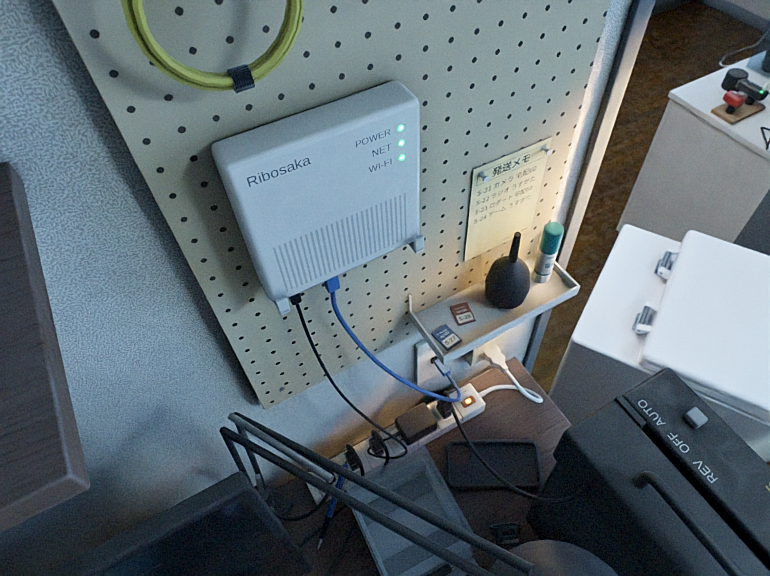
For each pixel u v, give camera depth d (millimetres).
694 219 1772
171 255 476
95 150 380
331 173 423
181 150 391
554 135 604
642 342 1291
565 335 1905
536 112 561
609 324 1324
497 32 462
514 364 1023
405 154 449
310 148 396
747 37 3074
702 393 1207
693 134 1644
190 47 345
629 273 1419
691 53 2989
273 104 402
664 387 619
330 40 390
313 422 832
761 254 1374
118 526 752
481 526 850
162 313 518
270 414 750
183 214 429
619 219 2239
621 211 2266
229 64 365
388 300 665
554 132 600
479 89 498
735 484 551
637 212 1982
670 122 1698
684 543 519
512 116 547
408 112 420
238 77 331
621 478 558
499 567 424
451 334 694
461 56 461
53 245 413
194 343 570
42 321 275
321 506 806
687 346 1218
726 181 1613
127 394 573
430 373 907
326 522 838
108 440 610
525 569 359
